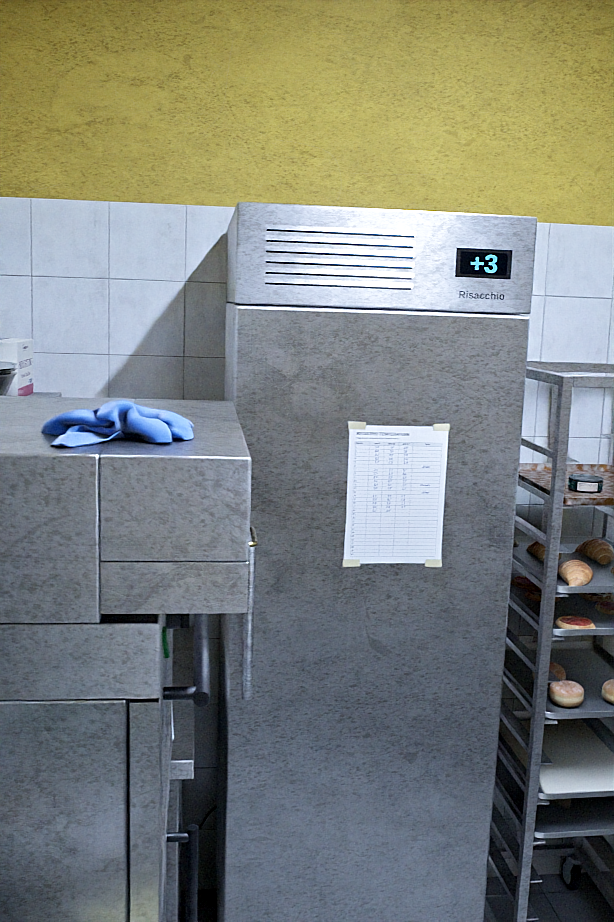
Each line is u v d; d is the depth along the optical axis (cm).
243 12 238.8
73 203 240.9
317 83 244.0
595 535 274.2
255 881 209.0
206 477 106.7
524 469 257.1
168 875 183.1
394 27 243.9
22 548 105.5
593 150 255.8
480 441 197.7
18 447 107.7
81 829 112.2
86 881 113.4
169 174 243.5
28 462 104.0
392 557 199.6
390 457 195.8
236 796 204.9
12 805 110.6
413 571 200.8
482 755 210.4
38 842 111.8
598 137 255.3
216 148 243.8
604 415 268.2
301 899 211.2
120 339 248.2
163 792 147.1
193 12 237.4
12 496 104.4
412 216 188.1
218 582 108.9
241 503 107.7
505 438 198.2
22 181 239.4
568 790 229.2
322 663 201.9
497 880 288.4
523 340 195.0
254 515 194.5
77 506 105.5
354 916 213.6
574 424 267.6
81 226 242.1
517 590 252.3
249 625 192.1
